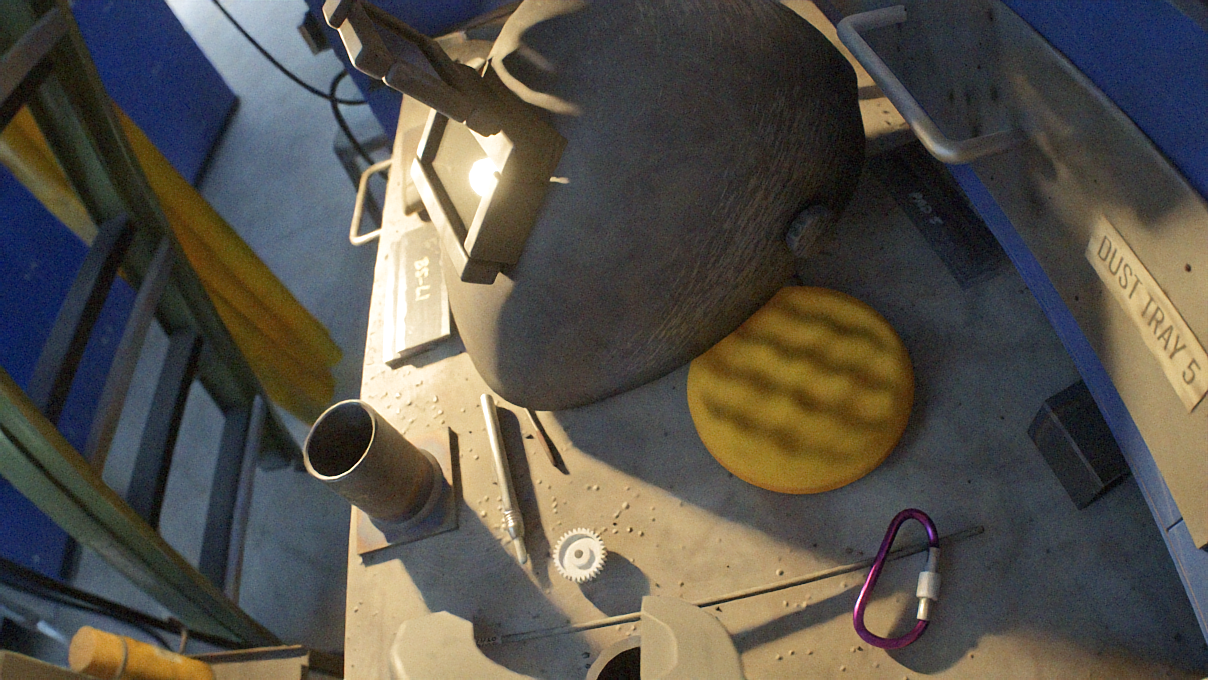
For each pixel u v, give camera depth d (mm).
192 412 2020
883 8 282
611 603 378
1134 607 277
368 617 418
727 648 160
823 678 319
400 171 658
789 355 410
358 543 448
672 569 379
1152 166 148
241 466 1355
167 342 2311
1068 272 213
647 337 391
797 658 329
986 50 221
